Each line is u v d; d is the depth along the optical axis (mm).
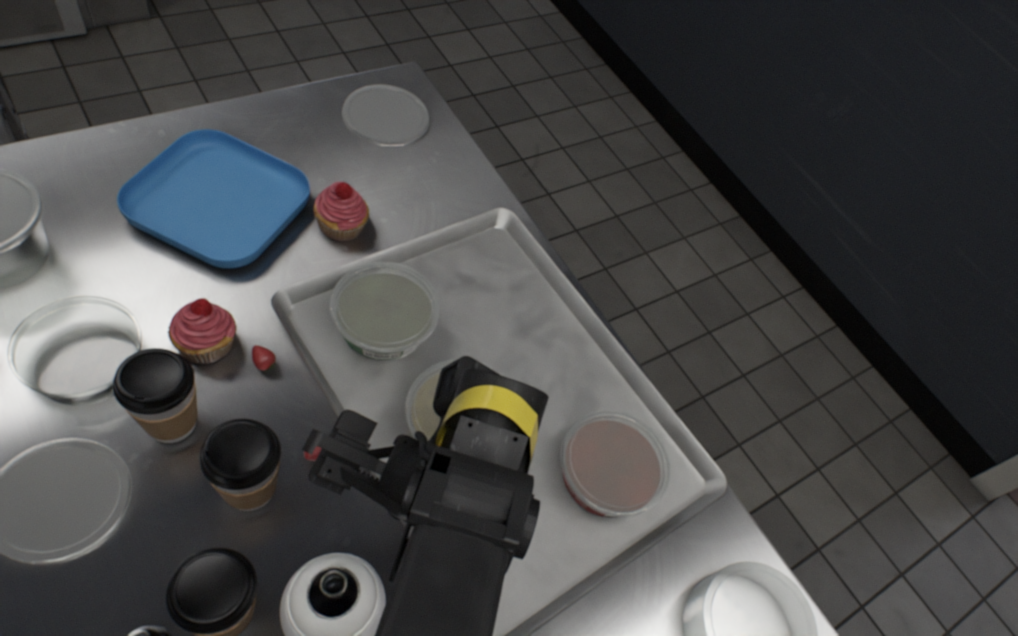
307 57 2363
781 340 2148
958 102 1705
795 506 1859
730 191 2395
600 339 906
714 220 2362
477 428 470
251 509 711
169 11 2341
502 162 2296
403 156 1018
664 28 2386
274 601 680
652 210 2325
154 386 657
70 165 892
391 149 1020
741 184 2345
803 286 2281
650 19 2424
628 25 2519
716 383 2013
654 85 2515
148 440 735
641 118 2561
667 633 742
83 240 840
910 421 2088
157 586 666
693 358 2042
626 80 2624
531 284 941
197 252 835
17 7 2030
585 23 2700
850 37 1868
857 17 1835
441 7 2656
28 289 794
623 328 2046
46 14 2084
